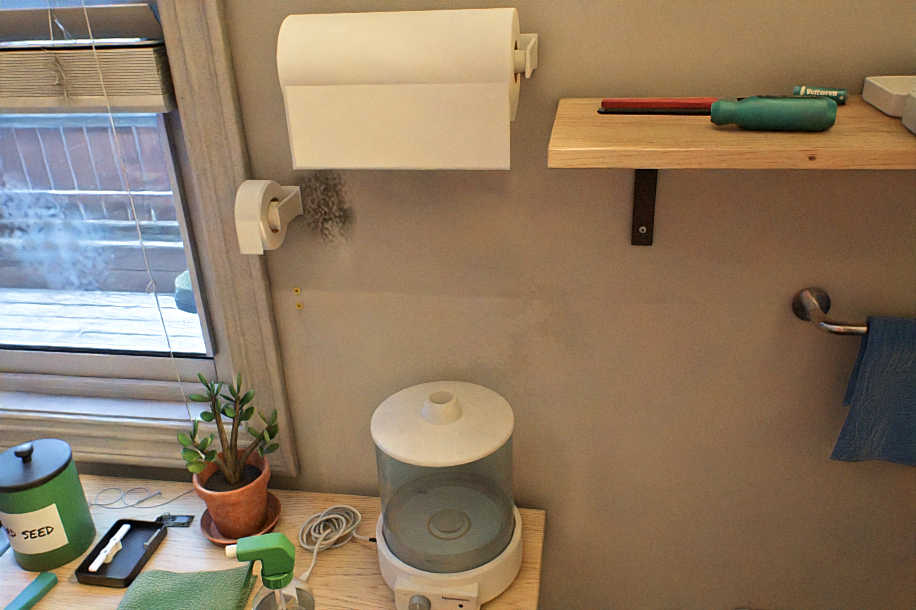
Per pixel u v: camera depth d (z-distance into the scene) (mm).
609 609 1152
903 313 879
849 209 838
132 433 1144
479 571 884
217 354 1143
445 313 977
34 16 900
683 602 1122
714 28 782
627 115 743
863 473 979
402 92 739
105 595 954
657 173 855
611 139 660
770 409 961
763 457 993
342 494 1111
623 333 948
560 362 981
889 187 821
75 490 999
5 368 1224
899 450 866
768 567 1069
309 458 1120
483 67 715
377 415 899
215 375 1161
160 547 1027
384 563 924
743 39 782
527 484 1075
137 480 1160
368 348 1020
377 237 946
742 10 770
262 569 785
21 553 985
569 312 948
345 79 741
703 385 962
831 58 776
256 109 900
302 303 1006
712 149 621
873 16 754
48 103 928
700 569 1090
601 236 898
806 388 940
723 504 1035
